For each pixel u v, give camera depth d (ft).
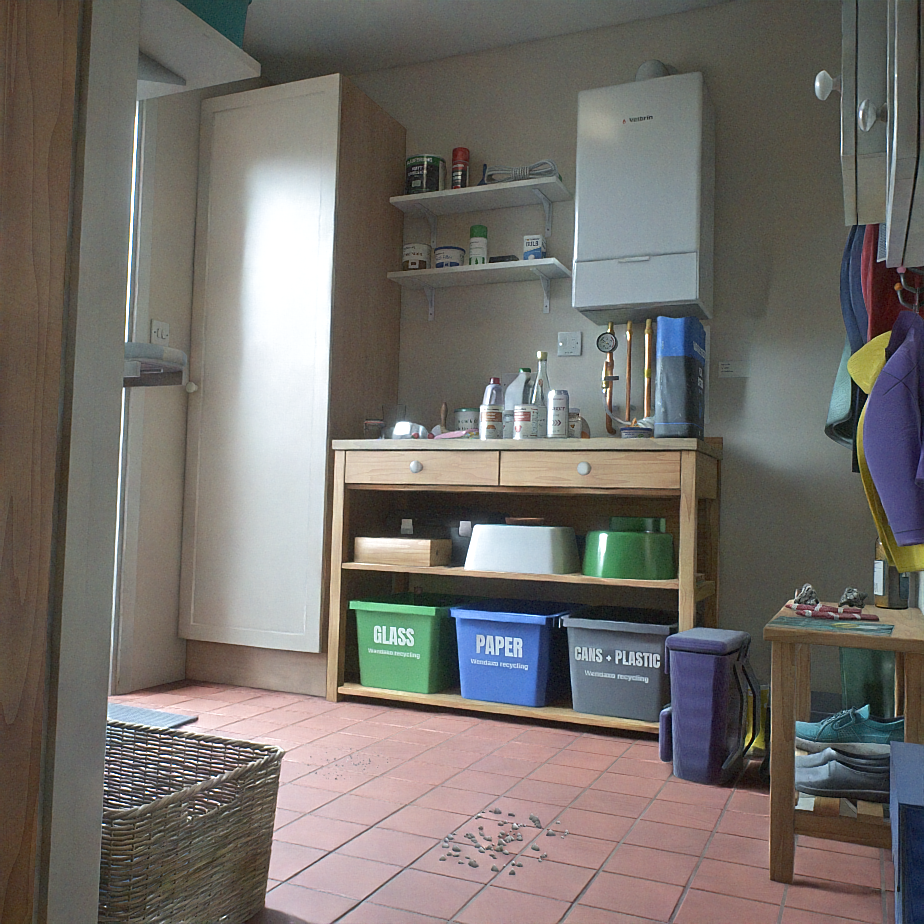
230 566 10.484
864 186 4.542
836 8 9.677
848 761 5.748
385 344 11.246
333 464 10.160
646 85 9.464
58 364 2.932
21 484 2.806
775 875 5.323
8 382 2.761
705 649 7.242
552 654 9.197
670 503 10.014
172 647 10.658
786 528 9.584
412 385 11.490
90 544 3.232
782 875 5.308
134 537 10.028
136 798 5.260
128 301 10.000
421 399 11.427
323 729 8.608
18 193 2.789
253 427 10.464
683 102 9.296
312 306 10.228
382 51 11.463
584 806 6.581
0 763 2.743
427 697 9.404
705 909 4.920
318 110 10.347
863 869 5.548
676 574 8.956
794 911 4.928
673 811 6.528
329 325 10.101
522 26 10.773
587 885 5.207
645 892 5.118
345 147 10.353
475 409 10.523
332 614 9.866
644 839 5.950
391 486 9.735
